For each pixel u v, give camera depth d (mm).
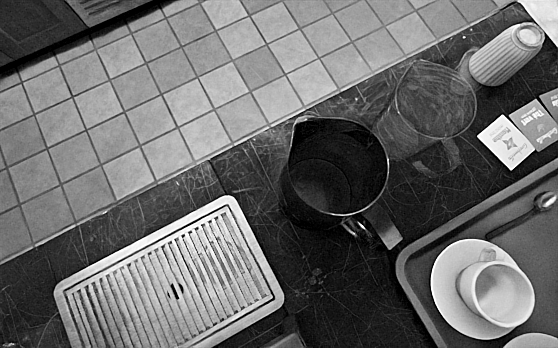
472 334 431
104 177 1431
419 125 529
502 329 434
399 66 555
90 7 1404
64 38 1481
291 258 479
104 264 477
